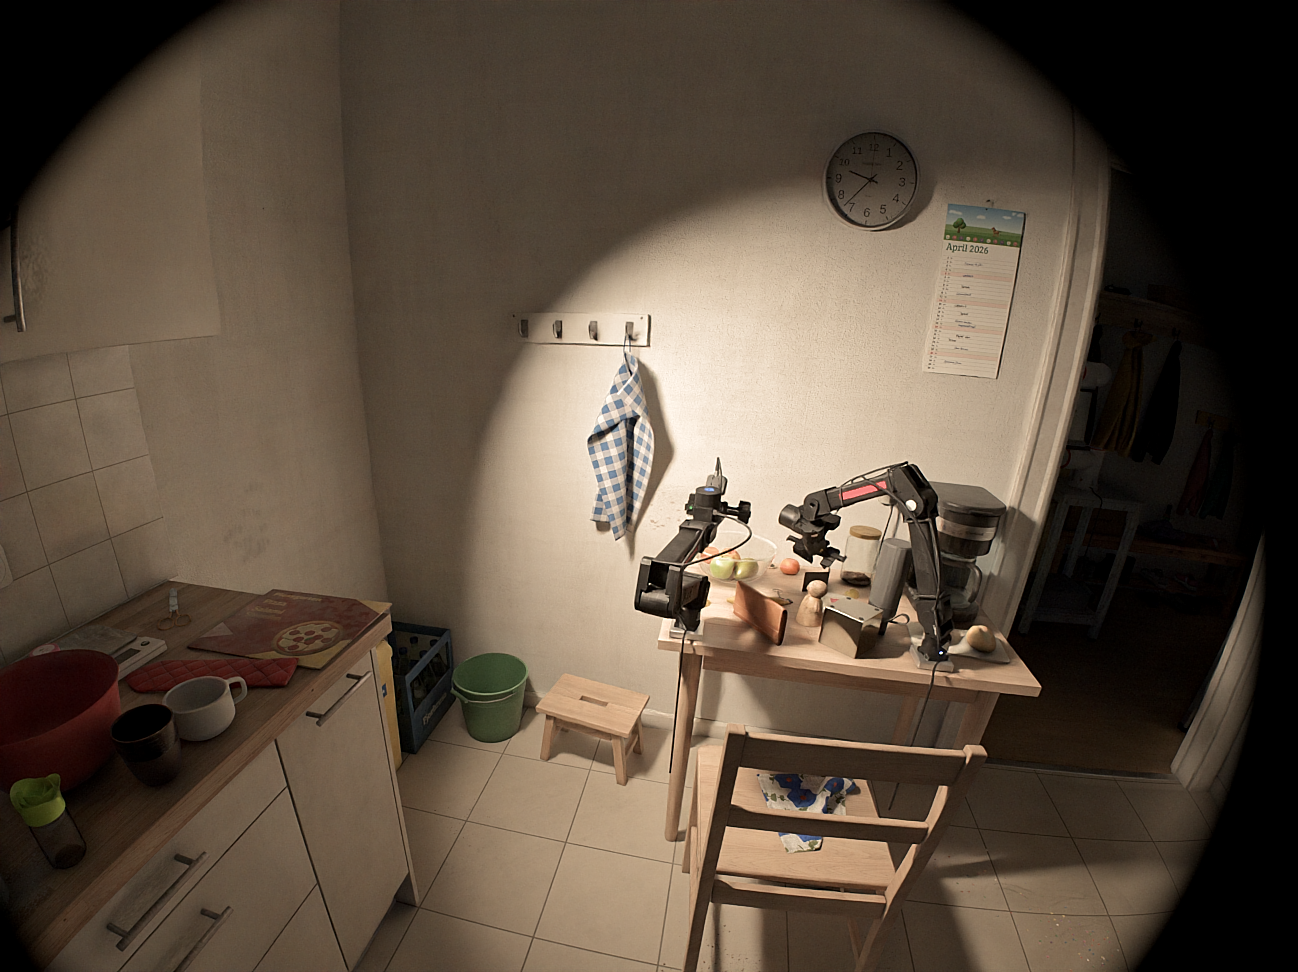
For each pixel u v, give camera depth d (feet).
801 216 5.008
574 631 7.279
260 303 4.968
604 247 5.503
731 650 4.624
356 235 5.980
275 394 5.333
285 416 5.506
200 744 2.688
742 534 6.120
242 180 4.493
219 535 4.885
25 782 1.902
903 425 5.494
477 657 7.516
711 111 4.828
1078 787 6.380
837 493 4.675
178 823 2.347
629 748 6.699
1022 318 4.868
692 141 4.965
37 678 2.555
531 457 6.515
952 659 4.504
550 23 4.792
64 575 3.523
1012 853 5.576
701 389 5.816
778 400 5.685
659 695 7.354
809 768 3.115
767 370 5.602
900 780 3.059
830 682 4.731
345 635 3.652
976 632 4.611
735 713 7.197
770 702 7.022
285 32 4.480
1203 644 9.412
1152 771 6.504
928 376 5.270
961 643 4.696
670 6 4.533
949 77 4.243
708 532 4.437
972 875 5.367
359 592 7.095
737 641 4.736
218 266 4.444
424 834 5.885
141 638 3.423
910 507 4.182
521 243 5.658
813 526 4.958
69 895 1.849
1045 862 5.429
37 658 2.554
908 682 4.570
